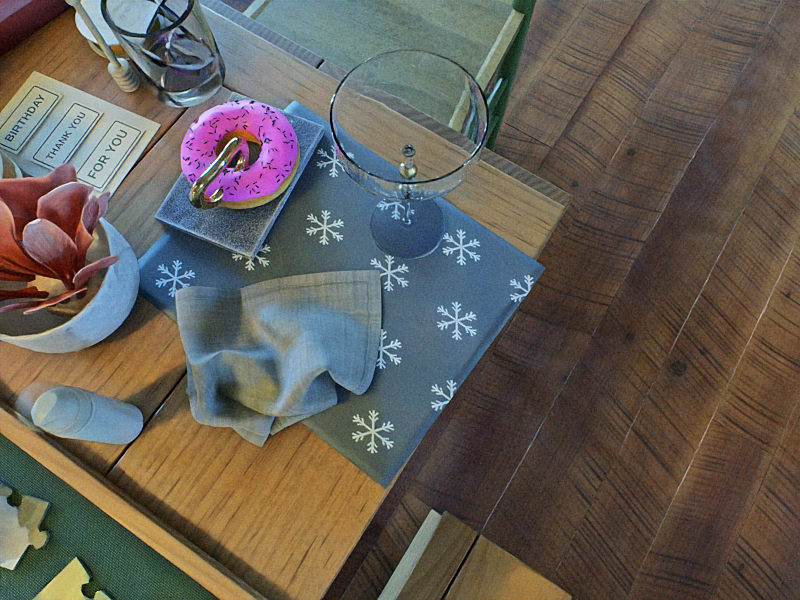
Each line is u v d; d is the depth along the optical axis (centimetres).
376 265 51.1
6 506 43.6
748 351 127.6
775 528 116.3
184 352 48.6
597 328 128.8
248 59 57.8
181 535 43.9
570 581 113.0
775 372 126.2
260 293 50.0
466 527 73.1
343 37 95.7
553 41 153.0
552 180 140.2
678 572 113.7
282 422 46.1
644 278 132.6
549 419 122.5
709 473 119.5
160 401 47.4
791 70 150.9
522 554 114.4
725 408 123.7
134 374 48.0
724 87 149.1
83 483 43.6
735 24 155.4
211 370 44.2
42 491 44.2
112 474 45.5
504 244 51.9
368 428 46.8
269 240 51.8
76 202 39.0
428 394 47.7
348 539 44.2
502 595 70.7
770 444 121.4
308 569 43.6
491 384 124.7
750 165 142.1
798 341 128.4
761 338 128.5
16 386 47.6
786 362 126.9
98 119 55.3
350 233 52.1
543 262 133.6
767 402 124.1
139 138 54.7
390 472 45.8
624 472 119.4
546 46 152.4
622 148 143.2
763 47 153.1
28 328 47.8
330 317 48.1
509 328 128.6
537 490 118.1
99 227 49.1
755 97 148.2
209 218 51.5
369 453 46.2
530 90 148.1
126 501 43.3
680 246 135.2
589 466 119.7
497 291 50.5
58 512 43.8
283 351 46.8
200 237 51.3
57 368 48.1
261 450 46.2
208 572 41.8
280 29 96.0
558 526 116.0
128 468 45.7
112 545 43.1
